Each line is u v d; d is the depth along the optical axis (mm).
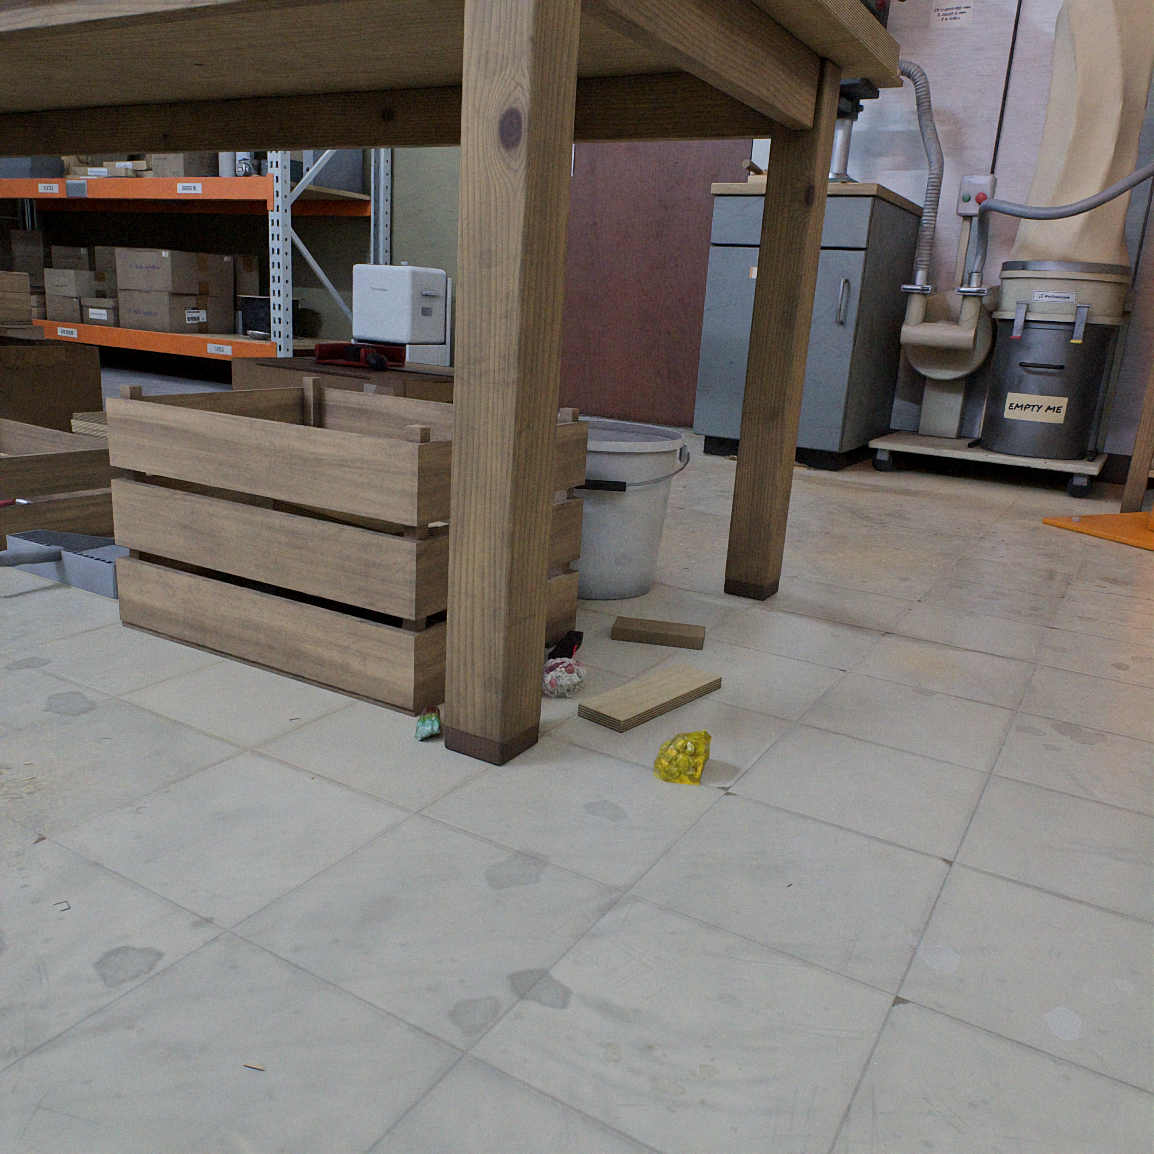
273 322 3760
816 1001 637
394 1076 554
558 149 817
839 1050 596
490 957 660
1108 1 2476
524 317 820
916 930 719
